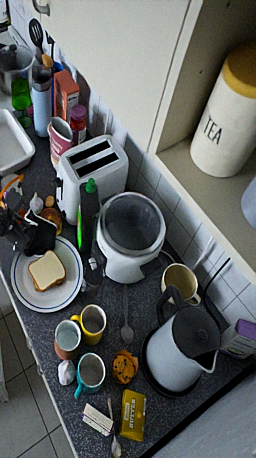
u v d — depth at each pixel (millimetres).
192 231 980
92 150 1078
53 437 1656
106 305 1003
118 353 890
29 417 1701
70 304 1005
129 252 898
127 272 958
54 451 1627
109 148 1059
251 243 461
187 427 840
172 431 987
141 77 510
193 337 723
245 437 430
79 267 1045
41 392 1758
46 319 983
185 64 433
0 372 1672
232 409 640
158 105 497
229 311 954
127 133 1114
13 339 1897
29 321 981
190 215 962
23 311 996
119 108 596
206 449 502
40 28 1283
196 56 435
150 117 524
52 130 1146
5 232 906
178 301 783
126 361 868
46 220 1109
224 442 470
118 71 559
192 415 988
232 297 921
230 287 914
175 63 438
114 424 847
